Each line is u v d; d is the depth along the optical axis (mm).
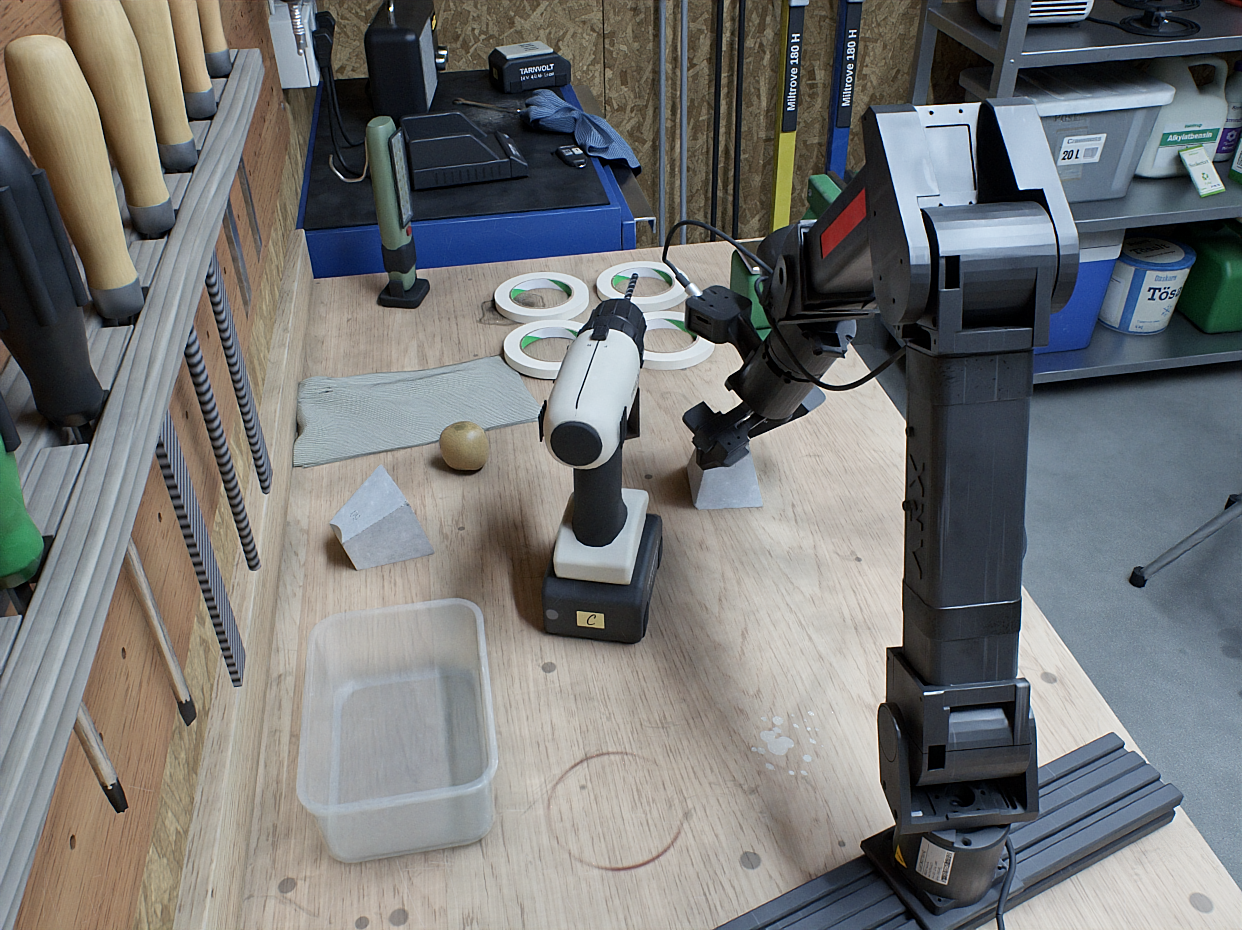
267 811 746
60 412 358
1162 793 709
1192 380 2827
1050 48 2177
